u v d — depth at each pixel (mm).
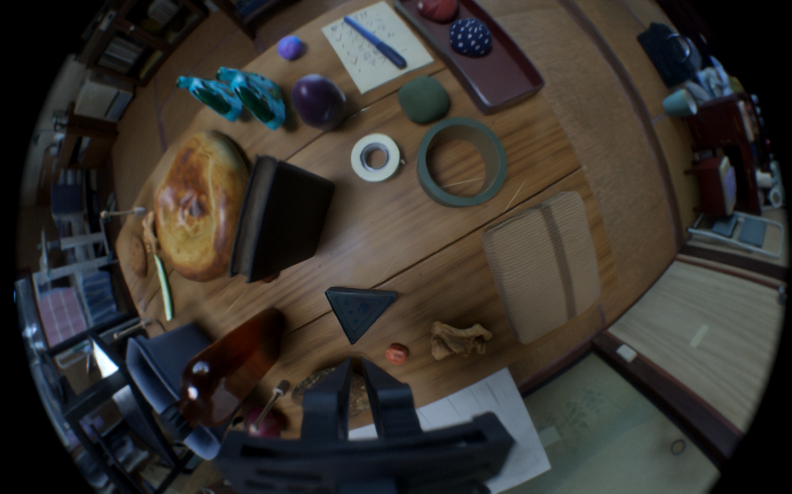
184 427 116
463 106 263
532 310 257
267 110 214
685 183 847
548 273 249
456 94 261
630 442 445
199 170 243
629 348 760
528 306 257
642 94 790
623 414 575
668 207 888
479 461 88
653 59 672
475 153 271
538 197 275
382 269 297
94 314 775
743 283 325
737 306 320
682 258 856
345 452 89
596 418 661
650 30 520
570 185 270
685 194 859
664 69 637
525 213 257
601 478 409
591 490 393
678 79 581
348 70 256
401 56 245
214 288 313
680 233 905
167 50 771
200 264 260
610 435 542
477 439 102
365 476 76
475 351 308
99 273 915
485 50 228
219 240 251
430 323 304
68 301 448
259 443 82
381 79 257
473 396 345
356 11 242
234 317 318
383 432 107
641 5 573
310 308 309
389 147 257
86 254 823
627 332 878
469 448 84
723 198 529
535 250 246
